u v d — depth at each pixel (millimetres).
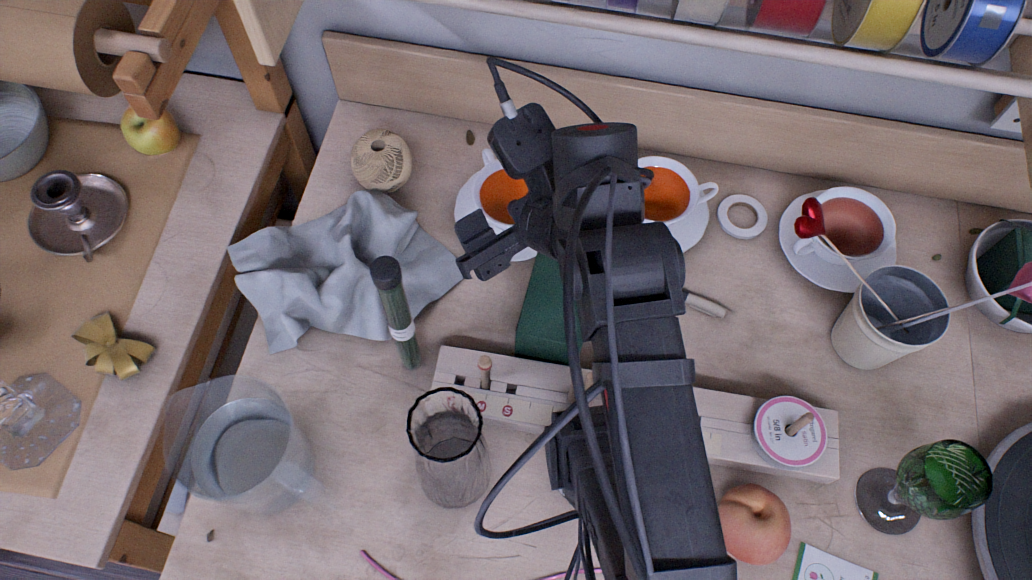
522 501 817
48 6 710
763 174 1018
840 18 656
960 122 909
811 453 798
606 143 512
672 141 1003
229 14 887
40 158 978
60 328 895
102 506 804
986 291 888
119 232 956
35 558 1616
